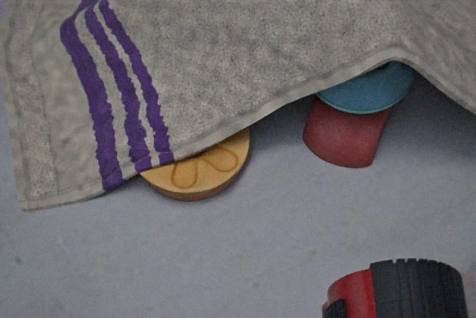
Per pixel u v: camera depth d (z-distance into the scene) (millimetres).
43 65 763
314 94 759
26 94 758
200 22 692
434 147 735
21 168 728
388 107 683
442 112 749
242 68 688
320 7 646
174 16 699
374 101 676
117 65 734
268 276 689
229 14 679
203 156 713
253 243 701
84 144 733
